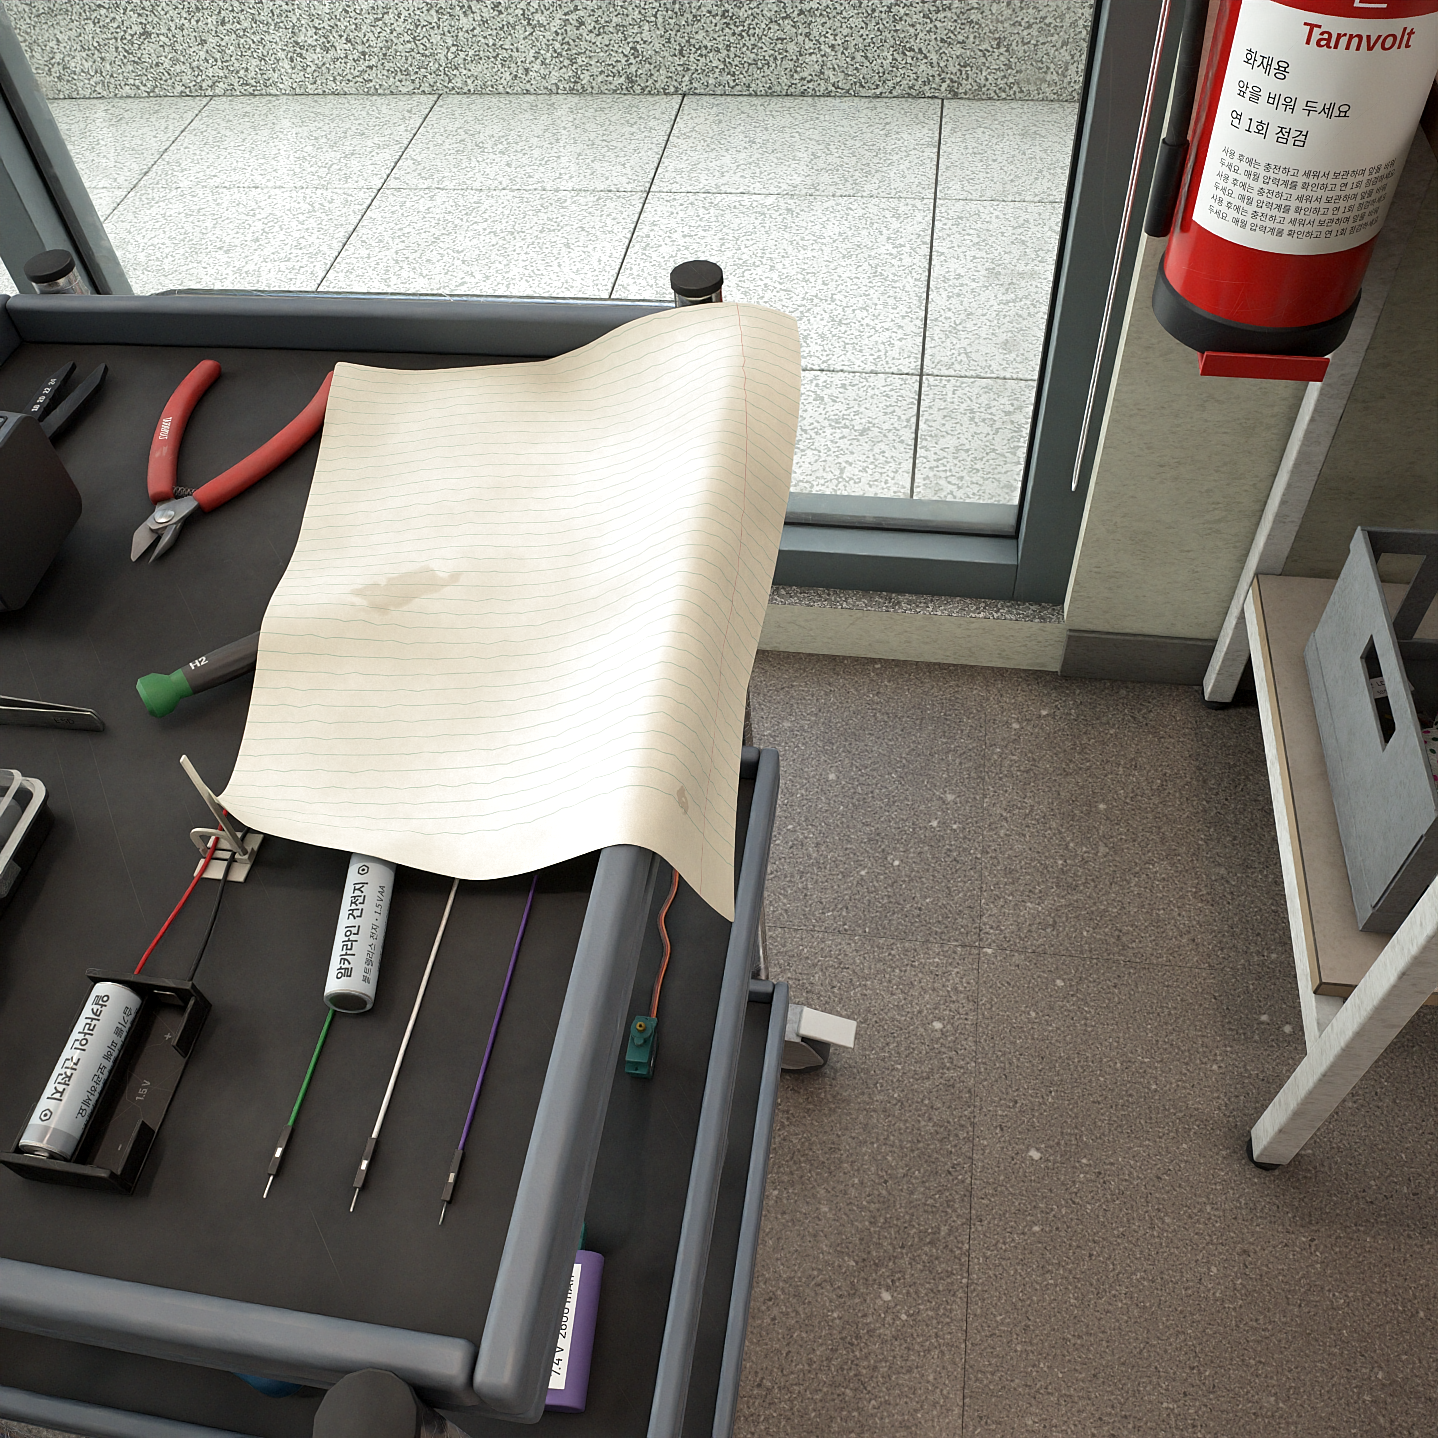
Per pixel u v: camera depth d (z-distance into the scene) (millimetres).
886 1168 1121
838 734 1434
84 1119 342
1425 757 897
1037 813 1351
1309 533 1259
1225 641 1344
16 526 463
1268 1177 1094
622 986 366
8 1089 358
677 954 727
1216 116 833
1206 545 1292
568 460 521
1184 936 1248
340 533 500
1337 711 1078
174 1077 357
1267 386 1135
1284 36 760
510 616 465
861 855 1330
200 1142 346
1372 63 753
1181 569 1322
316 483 521
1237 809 1339
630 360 547
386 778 422
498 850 394
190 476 531
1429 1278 1031
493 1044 360
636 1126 664
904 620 1446
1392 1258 1044
